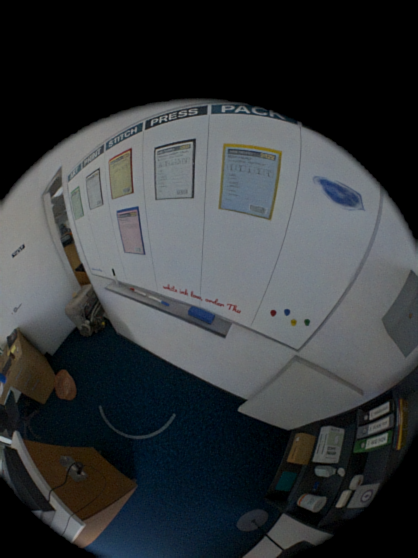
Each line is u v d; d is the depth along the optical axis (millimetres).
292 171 133
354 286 258
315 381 584
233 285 513
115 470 779
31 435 729
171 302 727
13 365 591
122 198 372
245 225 329
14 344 720
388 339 227
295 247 302
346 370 470
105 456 916
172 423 1194
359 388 465
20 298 769
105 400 1258
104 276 882
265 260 383
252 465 949
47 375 1066
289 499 579
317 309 392
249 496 745
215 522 571
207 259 480
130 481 744
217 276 516
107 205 413
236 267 452
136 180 294
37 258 802
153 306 706
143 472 887
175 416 1234
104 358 1541
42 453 300
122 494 508
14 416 494
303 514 251
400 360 186
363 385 435
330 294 328
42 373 992
